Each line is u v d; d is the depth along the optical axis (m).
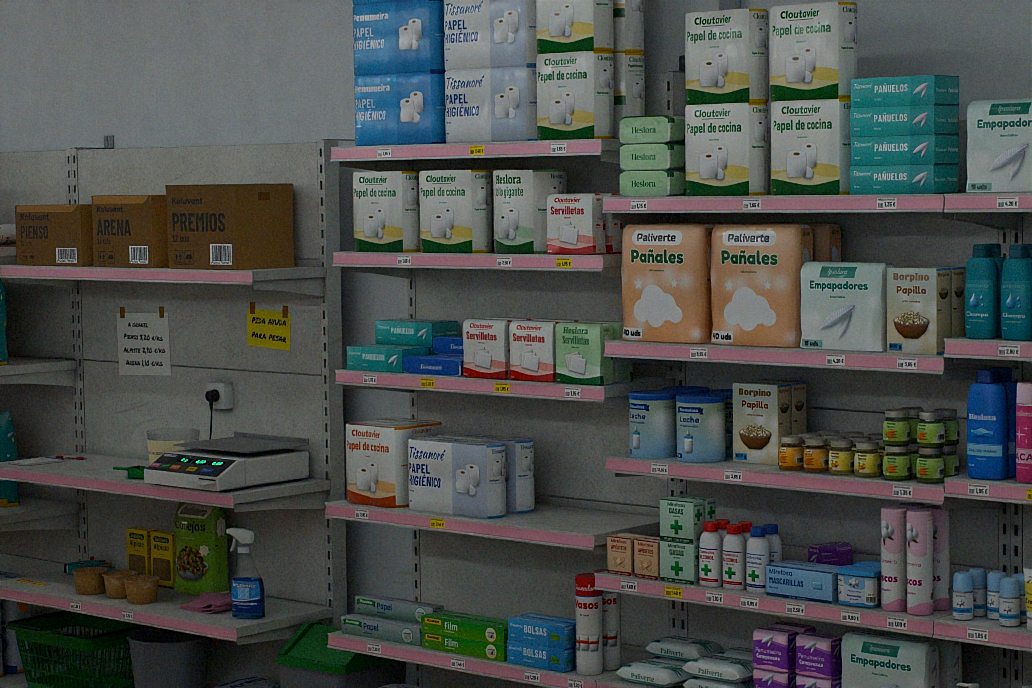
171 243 6.897
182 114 7.505
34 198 7.803
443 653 6.126
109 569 7.515
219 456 6.768
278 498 6.757
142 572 7.378
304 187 6.896
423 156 6.130
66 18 7.885
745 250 5.460
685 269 5.580
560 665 5.866
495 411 6.426
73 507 7.712
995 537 5.376
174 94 7.526
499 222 5.986
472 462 6.046
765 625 5.841
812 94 5.314
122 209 7.048
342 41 6.979
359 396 7.027
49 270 7.274
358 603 6.453
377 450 6.284
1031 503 4.960
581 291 6.185
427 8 6.133
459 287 6.490
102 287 7.584
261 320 7.063
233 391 7.174
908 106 5.132
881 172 5.190
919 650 5.152
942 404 5.449
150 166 7.378
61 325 7.747
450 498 6.114
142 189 7.413
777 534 5.797
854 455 5.336
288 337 6.985
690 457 5.608
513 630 5.972
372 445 6.302
